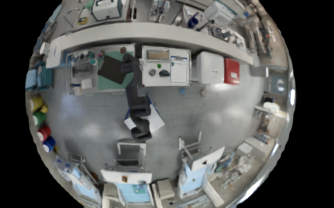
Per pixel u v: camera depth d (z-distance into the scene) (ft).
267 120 11.985
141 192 5.012
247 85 8.875
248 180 4.166
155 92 6.165
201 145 8.235
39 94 3.321
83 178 3.490
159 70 3.252
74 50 2.397
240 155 9.769
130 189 5.016
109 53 2.564
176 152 7.577
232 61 3.862
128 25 2.253
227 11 1.536
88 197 2.959
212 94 7.360
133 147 6.491
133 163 6.779
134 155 6.644
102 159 6.034
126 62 1.861
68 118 4.829
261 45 5.262
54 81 4.018
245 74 8.434
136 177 3.573
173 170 8.105
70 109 4.816
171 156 7.544
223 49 3.184
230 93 8.016
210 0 4.010
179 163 8.039
